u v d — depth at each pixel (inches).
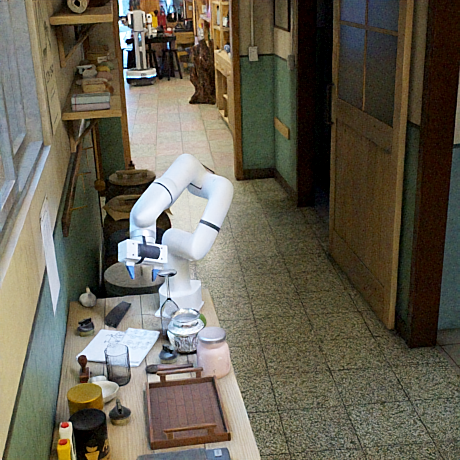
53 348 74.18
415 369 134.74
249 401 127.23
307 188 225.67
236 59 242.98
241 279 177.00
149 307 92.18
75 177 116.37
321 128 256.53
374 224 152.71
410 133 132.94
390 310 147.19
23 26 83.62
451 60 121.23
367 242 158.41
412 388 128.83
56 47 110.93
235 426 67.50
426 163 127.63
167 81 497.24
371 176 151.85
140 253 80.00
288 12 215.85
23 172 74.78
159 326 87.14
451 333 147.02
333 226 183.36
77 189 127.04
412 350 141.33
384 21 137.07
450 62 121.34
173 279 87.86
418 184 130.33
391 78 136.14
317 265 183.13
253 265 184.95
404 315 144.37
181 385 74.07
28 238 64.10
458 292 145.92
